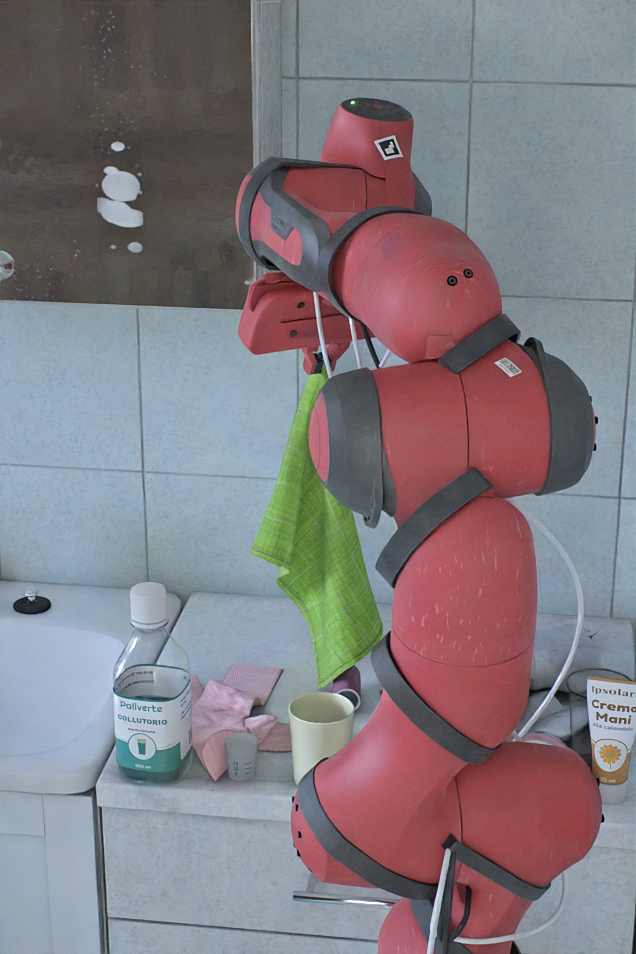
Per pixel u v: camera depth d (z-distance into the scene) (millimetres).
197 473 2167
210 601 2197
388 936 1434
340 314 1794
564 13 1898
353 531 1885
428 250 1314
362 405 1255
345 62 1951
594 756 1744
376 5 1923
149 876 1839
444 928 1325
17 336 2132
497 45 1921
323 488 1876
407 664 1283
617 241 1983
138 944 1875
